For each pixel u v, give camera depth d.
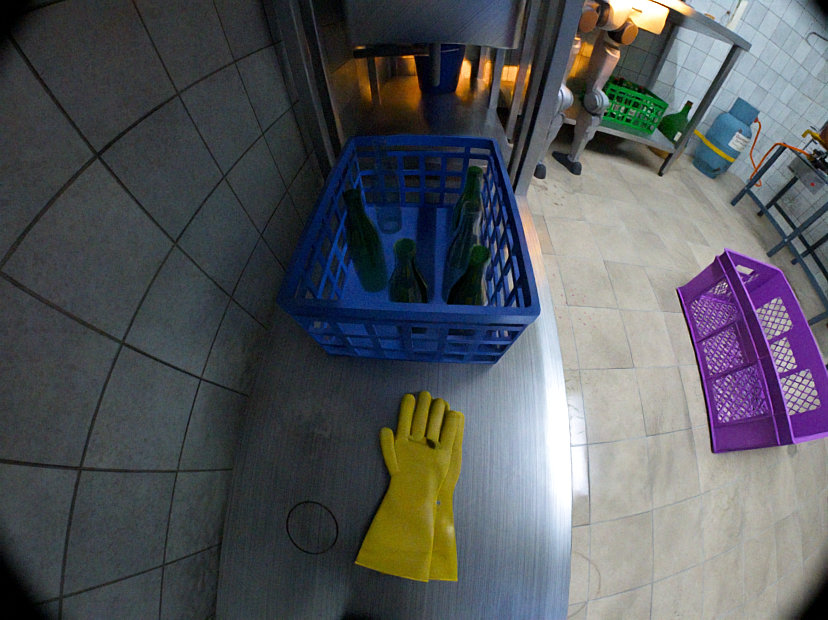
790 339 0.449
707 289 0.612
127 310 0.209
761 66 0.669
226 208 0.369
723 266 0.549
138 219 0.213
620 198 1.019
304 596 0.252
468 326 0.313
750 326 0.439
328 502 0.335
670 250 0.862
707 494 0.416
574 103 1.172
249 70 0.333
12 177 0.072
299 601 0.246
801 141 0.753
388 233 0.600
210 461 0.328
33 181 0.090
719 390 0.556
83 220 0.146
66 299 0.136
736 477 0.417
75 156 0.123
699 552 0.339
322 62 0.471
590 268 0.804
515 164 0.697
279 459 0.364
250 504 0.321
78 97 0.105
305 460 0.367
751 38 0.579
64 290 0.134
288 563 0.278
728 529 0.348
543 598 0.247
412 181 0.714
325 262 0.414
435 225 0.611
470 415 0.406
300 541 0.299
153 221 0.235
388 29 0.430
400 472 0.350
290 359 0.454
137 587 0.135
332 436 0.389
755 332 0.420
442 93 1.116
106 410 0.172
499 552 0.294
